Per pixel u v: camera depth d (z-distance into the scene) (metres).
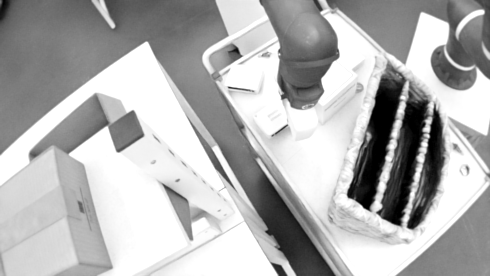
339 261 1.044
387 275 0.693
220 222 0.785
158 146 0.410
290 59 0.516
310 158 0.857
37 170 0.427
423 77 1.050
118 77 1.036
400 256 0.711
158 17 2.417
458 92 1.000
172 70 2.160
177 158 0.489
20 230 0.392
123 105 0.907
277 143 0.891
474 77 0.997
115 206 0.472
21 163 0.993
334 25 1.014
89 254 0.390
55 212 0.391
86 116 0.881
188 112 1.377
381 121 0.798
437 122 0.723
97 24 2.576
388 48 1.920
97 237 0.436
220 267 0.740
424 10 1.993
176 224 0.444
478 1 0.703
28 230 0.389
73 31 2.632
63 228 0.380
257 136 0.894
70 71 2.408
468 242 1.378
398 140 0.813
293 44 0.492
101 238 0.446
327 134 0.874
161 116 0.937
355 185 0.794
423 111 0.728
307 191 0.824
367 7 2.081
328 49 0.486
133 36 2.390
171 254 0.430
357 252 0.739
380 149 0.782
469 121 0.952
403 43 1.915
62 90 2.342
